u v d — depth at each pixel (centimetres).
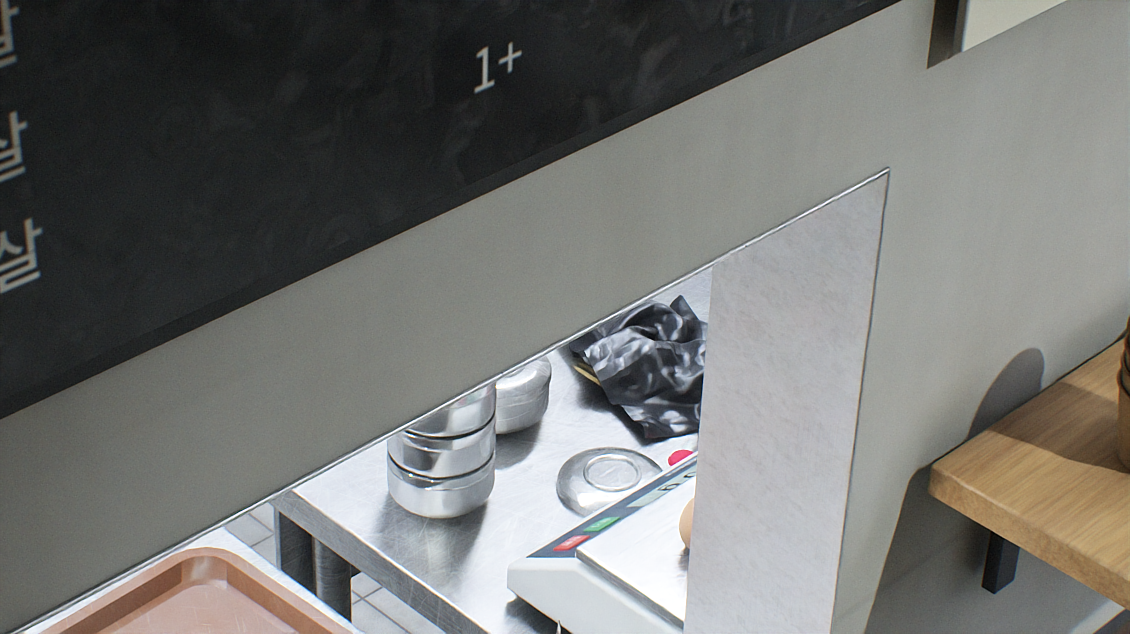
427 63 103.9
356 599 341.6
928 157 138.9
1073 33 145.0
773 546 156.3
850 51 128.2
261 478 108.3
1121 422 152.5
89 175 92.7
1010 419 157.6
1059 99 147.3
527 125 110.7
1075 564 147.2
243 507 108.3
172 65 93.4
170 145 95.1
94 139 92.1
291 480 109.9
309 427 109.2
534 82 109.7
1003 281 152.3
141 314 98.0
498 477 228.0
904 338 146.1
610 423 235.9
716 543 160.6
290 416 107.9
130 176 94.3
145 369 100.0
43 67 88.8
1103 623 189.8
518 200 113.1
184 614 206.9
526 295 116.7
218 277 100.3
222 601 208.5
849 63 128.6
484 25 105.5
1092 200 156.5
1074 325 162.6
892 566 158.3
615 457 228.4
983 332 153.3
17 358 94.1
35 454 97.5
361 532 220.4
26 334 93.9
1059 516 149.1
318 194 102.5
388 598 342.0
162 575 208.4
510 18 106.6
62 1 88.1
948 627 168.8
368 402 111.5
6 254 91.4
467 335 114.7
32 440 97.0
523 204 113.5
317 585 234.3
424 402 114.6
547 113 111.3
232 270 100.7
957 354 152.0
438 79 104.9
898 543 157.5
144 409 101.0
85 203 93.2
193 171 96.6
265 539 352.2
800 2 122.3
